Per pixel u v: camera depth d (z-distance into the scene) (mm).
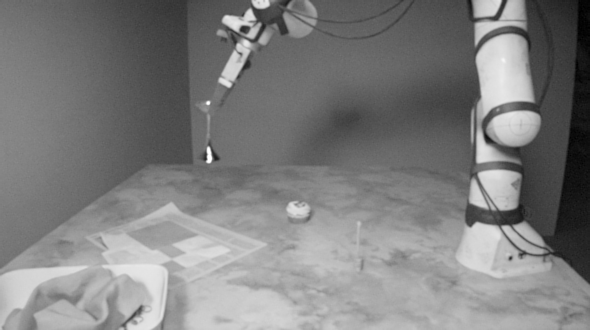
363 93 3099
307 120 3167
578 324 688
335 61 3054
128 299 718
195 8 3007
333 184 1548
